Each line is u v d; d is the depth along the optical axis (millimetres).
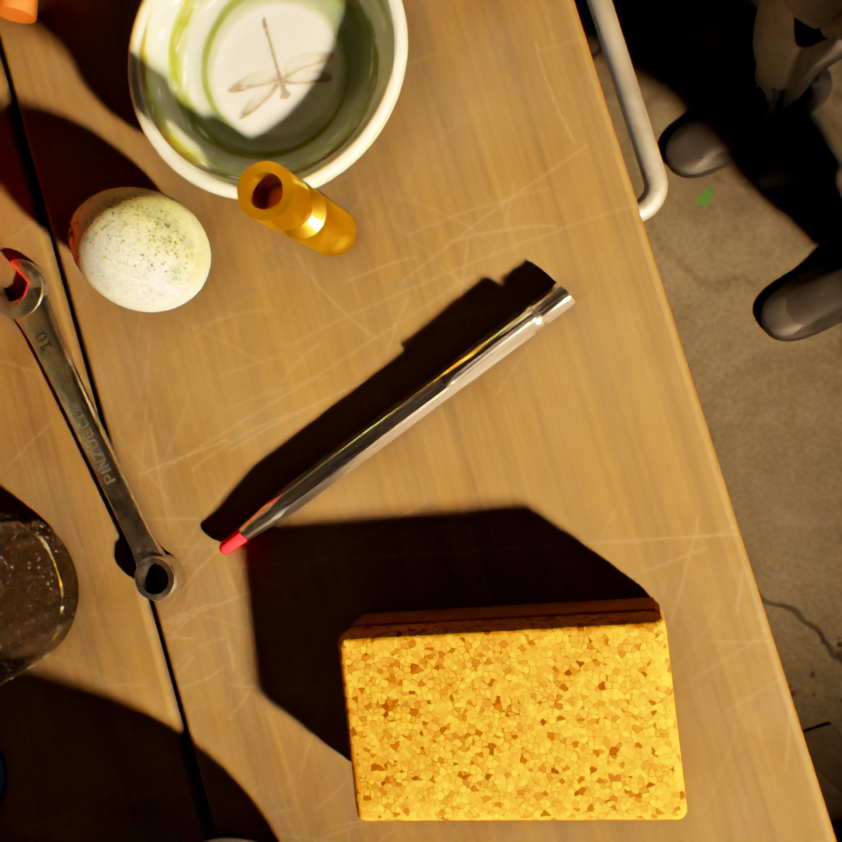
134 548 315
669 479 279
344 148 278
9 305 326
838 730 1058
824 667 1061
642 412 281
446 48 294
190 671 316
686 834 279
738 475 1080
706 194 1083
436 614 285
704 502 277
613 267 282
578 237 285
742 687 275
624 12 1106
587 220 284
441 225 294
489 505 292
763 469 1074
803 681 1066
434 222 295
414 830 298
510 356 290
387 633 271
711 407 1087
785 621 1070
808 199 1060
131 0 319
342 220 284
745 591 274
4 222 331
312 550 305
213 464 313
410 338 297
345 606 303
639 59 1102
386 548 300
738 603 275
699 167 1068
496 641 262
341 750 304
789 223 1065
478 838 293
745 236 1076
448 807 266
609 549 283
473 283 292
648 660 253
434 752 267
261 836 311
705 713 277
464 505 294
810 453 1062
